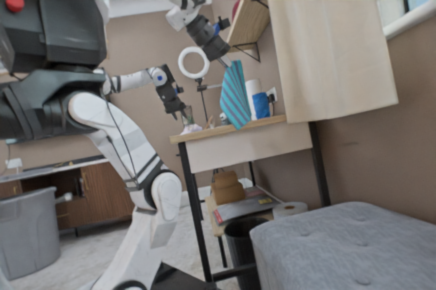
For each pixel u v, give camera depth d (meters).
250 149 0.949
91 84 0.782
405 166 0.648
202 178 2.803
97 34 0.685
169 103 1.225
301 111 0.928
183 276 0.953
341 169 0.938
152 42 2.756
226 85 0.940
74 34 0.644
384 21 0.820
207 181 2.809
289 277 0.439
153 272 0.766
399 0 0.764
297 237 0.563
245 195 1.954
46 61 0.629
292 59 0.925
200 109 2.808
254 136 0.951
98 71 1.066
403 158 0.650
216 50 0.888
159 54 2.763
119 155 0.736
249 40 1.543
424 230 0.470
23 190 2.185
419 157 0.603
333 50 0.647
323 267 0.421
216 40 0.871
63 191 2.611
